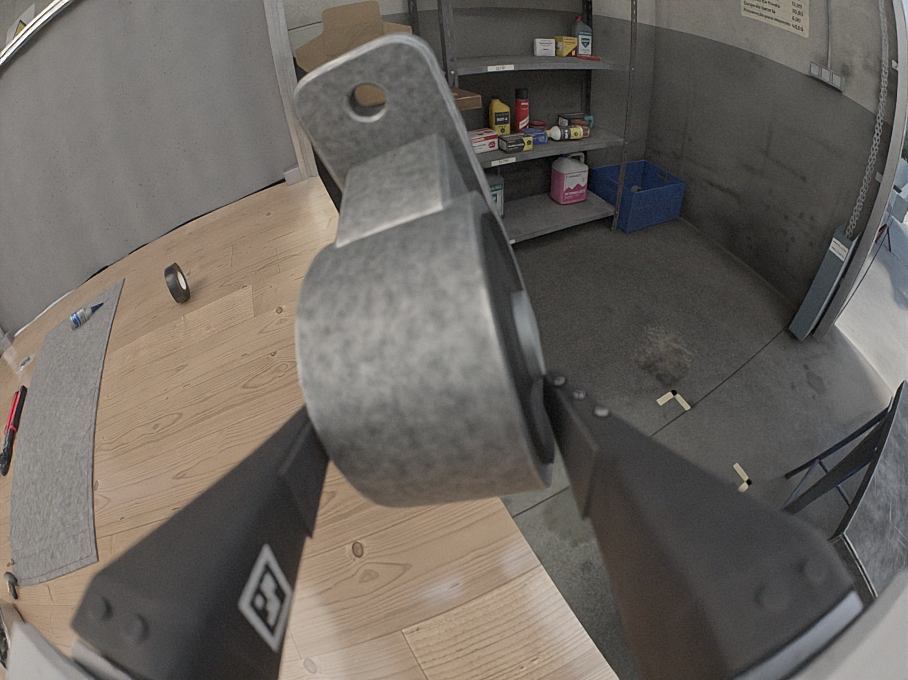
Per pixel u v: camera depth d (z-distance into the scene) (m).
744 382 1.284
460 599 0.255
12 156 0.342
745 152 1.512
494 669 0.211
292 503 0.066
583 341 1.509
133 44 0.429
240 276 0.578
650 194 1.912
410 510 0.311
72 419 0.375
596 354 1.458
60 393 0.412
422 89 0.094
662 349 1.446
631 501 0.051
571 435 0.078
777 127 1.244
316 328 0.079
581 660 0.207
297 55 0.907
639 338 1.496
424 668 0.214
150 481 0.323
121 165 0.592
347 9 0.864
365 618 0.244
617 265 1.837
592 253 1.916
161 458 0.345
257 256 0.616
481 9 1.285
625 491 0.054
